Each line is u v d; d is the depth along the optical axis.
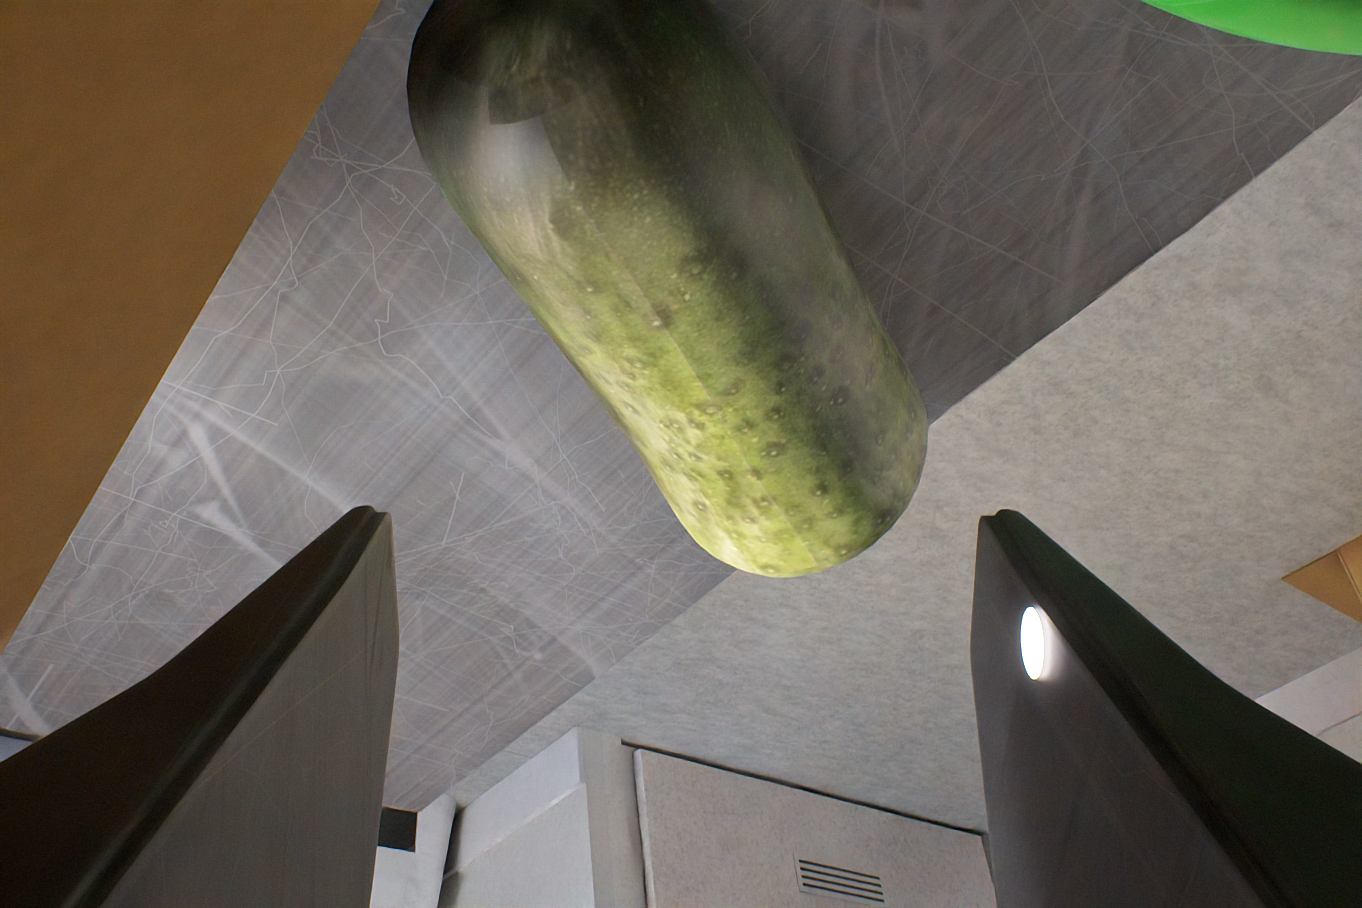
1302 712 2.347
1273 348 1.668
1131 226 0.277
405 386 0.295
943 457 1.782
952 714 2.365
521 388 0.299
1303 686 2.360
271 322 0.276
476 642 0.380
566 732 2.290
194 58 0.135
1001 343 0.301
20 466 0.186
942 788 2.605
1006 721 0.091
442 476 0.320
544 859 2.243
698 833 2.306
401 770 0.437
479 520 0.335
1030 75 0.245
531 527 0.340
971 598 2.067
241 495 0.319
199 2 0.129
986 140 0.256
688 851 2.270
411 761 0.433
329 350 0.284
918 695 2.298
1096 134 0.257
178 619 0.358
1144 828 0.067
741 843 2.354
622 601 0.370
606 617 0.376
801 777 2.511
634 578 0.362
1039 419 1.737
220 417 0.297
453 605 0.364
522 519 0.337
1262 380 1.715
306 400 0.296
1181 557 2.028
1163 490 1.886
